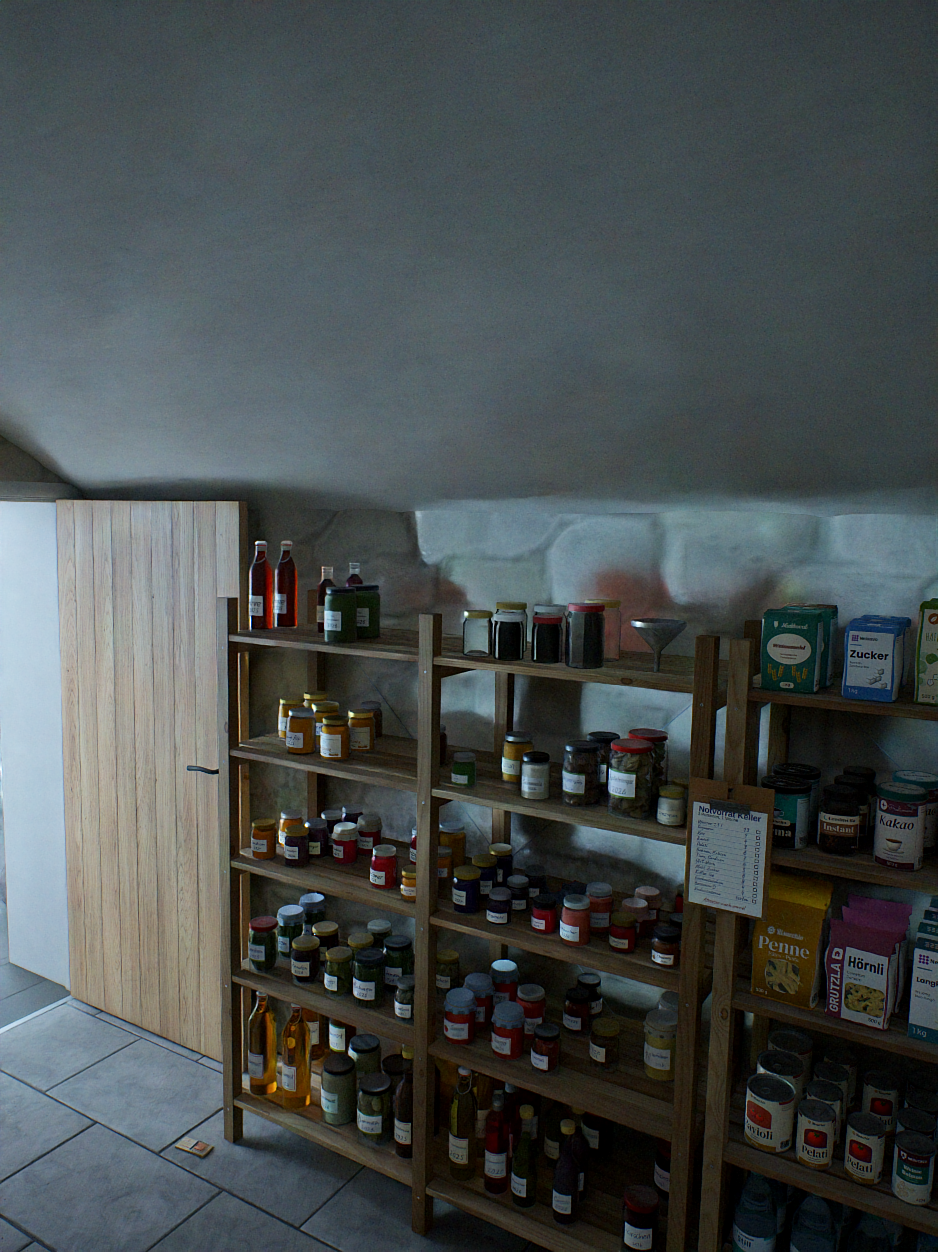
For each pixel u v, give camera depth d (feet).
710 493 7.308
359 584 8.453
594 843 8.258
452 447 7.843
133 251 6.258
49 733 11.590
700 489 7.307
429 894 7.505
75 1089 9.728
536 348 6.315
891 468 6.392
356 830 8.621
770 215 4.645
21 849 12.100
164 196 5.519
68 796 11.254
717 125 4.151
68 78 4.530
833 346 5.501
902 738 6.897
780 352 5.677
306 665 9.827
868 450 6.298
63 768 11.450
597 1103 6.928
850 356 5.539
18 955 12.334
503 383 6.819
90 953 11.283
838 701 5.777
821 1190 6.062
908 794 5.741
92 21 4.086
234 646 8.510
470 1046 7.658
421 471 8.329
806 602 7.164
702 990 6.498
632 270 5.306
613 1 3.592
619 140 4.361
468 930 7.338
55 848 11.718
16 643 11.797
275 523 9.916
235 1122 8.944
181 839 10.271
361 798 9.629
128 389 8.493
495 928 7.320
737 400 6.206
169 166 5.214
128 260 6.391
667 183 4.579
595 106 4.174
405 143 4.657
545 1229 7.318
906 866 5.789
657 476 7.331
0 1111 9.334
